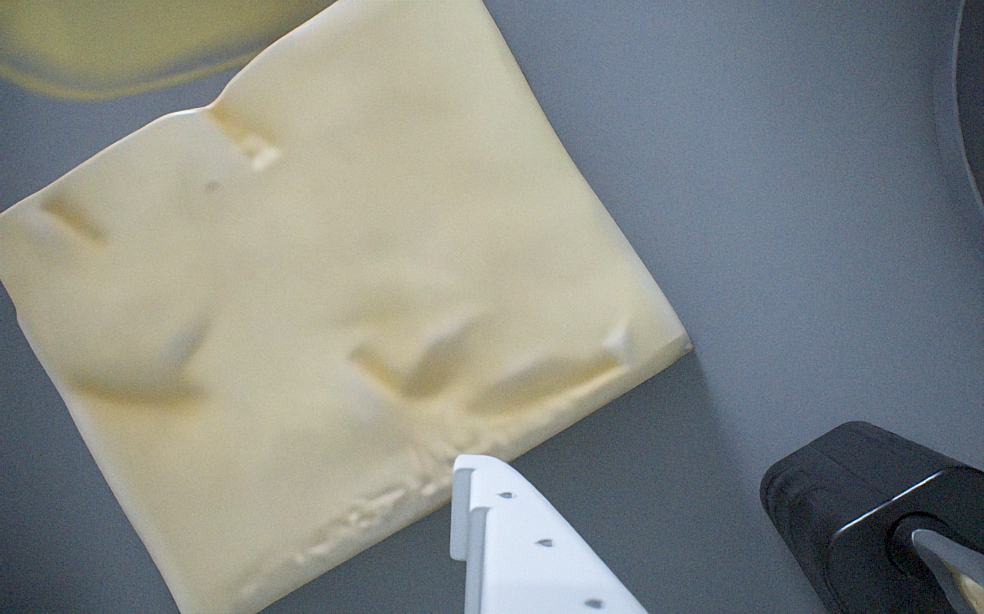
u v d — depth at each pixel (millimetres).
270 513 155
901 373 165
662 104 172
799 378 167
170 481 158
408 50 155
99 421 161
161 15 185
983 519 115
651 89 172
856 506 122
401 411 154
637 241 171
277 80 159
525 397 152
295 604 178
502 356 151
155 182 160
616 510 171
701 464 169
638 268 151
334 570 177
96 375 161
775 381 167
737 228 169
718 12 171
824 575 118
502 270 152
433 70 154
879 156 166
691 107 171
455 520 100
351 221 155
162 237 159
